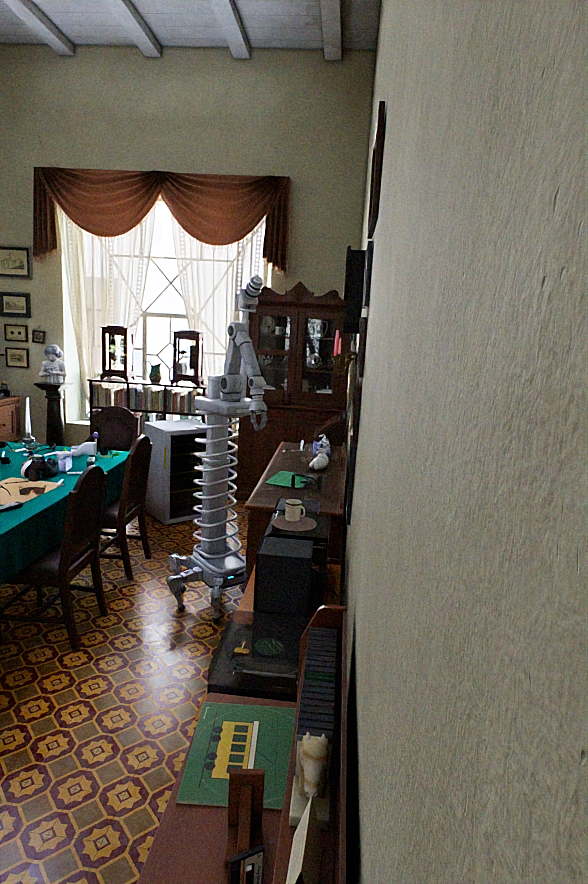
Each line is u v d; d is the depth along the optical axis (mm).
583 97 188
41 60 5545
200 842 1084
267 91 5402
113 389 5713
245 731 1378
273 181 5355
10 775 2175
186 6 4698
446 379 400
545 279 212
